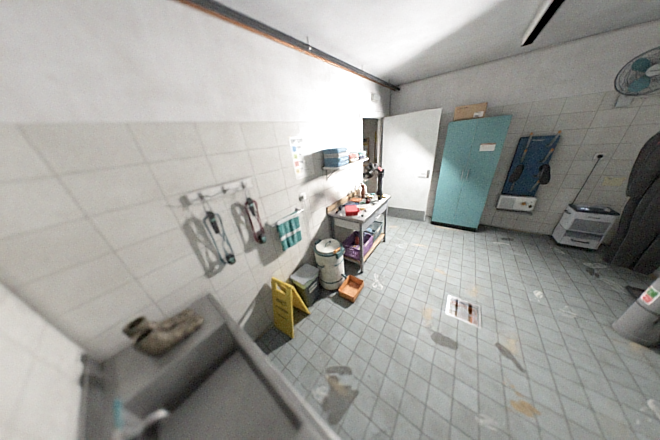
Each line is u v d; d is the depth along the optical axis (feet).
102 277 2.826
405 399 4.089
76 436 1.900
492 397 3.959
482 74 8.258
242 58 3.888
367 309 6.317
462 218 10.017
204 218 3.744
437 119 9.194
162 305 3.547
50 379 2.014
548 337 4.908
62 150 2.327
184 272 3.757
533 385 4.060
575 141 7.407
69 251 2.521
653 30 5.586
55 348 2.327
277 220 5.556
